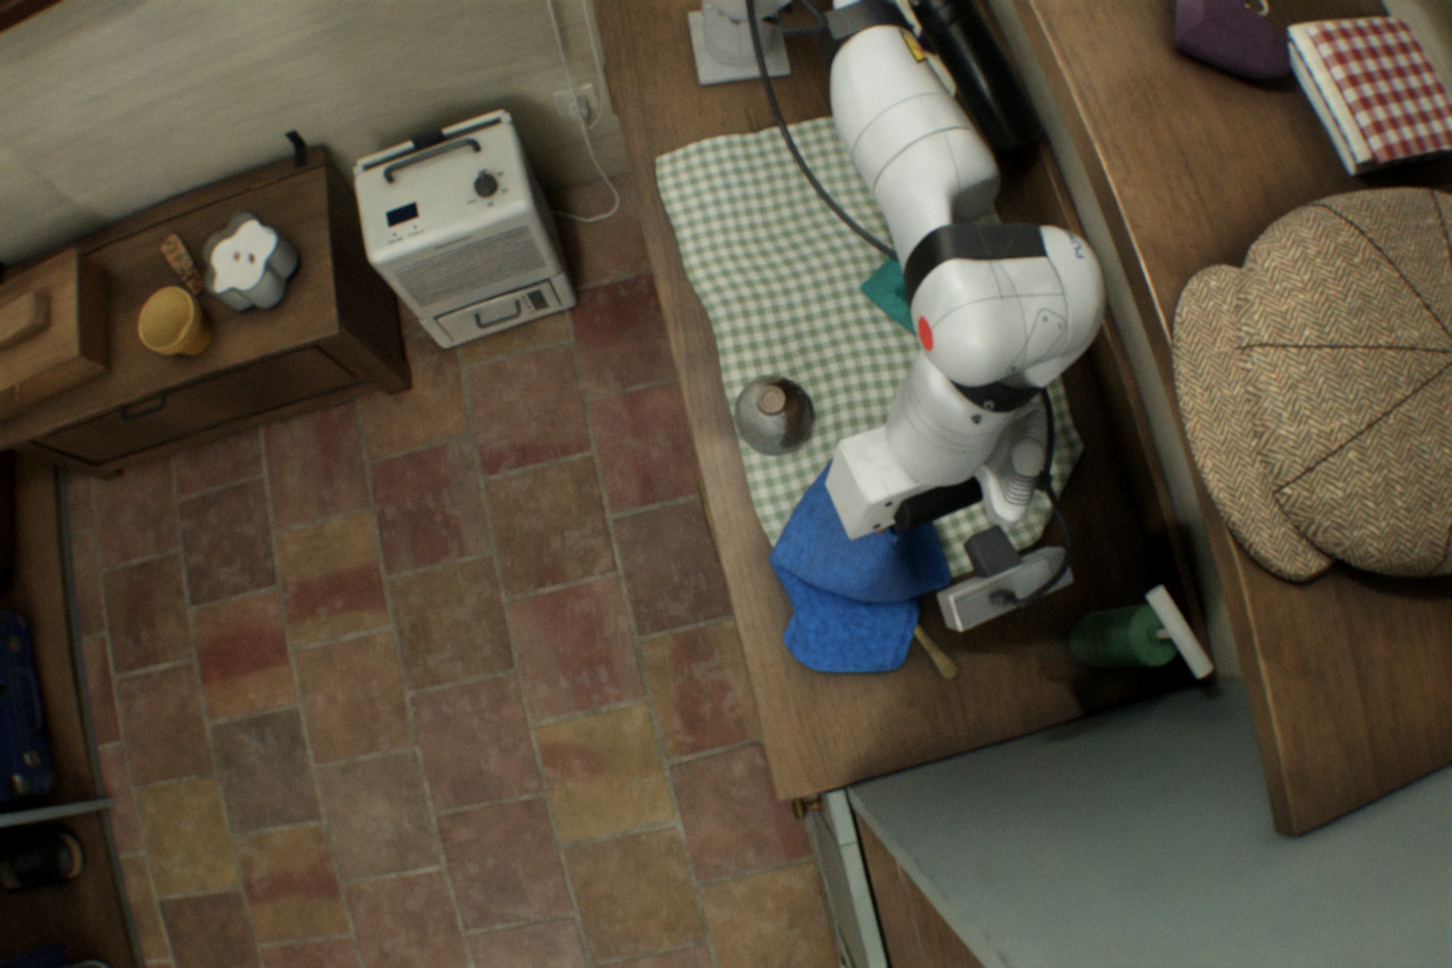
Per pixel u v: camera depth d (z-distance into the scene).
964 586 0.598
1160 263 0.447
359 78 1.481
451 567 1.921
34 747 1.718
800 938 1.795
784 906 1.807
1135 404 1.004
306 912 1.790
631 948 1.789
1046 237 0.450
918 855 0.615
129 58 1.209
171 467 1.957
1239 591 0.422
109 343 1.533
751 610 1.033
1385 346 0.388
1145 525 1.034
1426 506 0.380
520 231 1.605
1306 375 0.402
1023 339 0.442
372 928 1.788
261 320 1.543
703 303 1.092
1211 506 0.434
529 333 2.010
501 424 1.974
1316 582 0.419
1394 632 0.414
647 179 1.122
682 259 1.101
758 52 0.564
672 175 1.122
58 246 1.603
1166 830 0.493
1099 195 0.470
